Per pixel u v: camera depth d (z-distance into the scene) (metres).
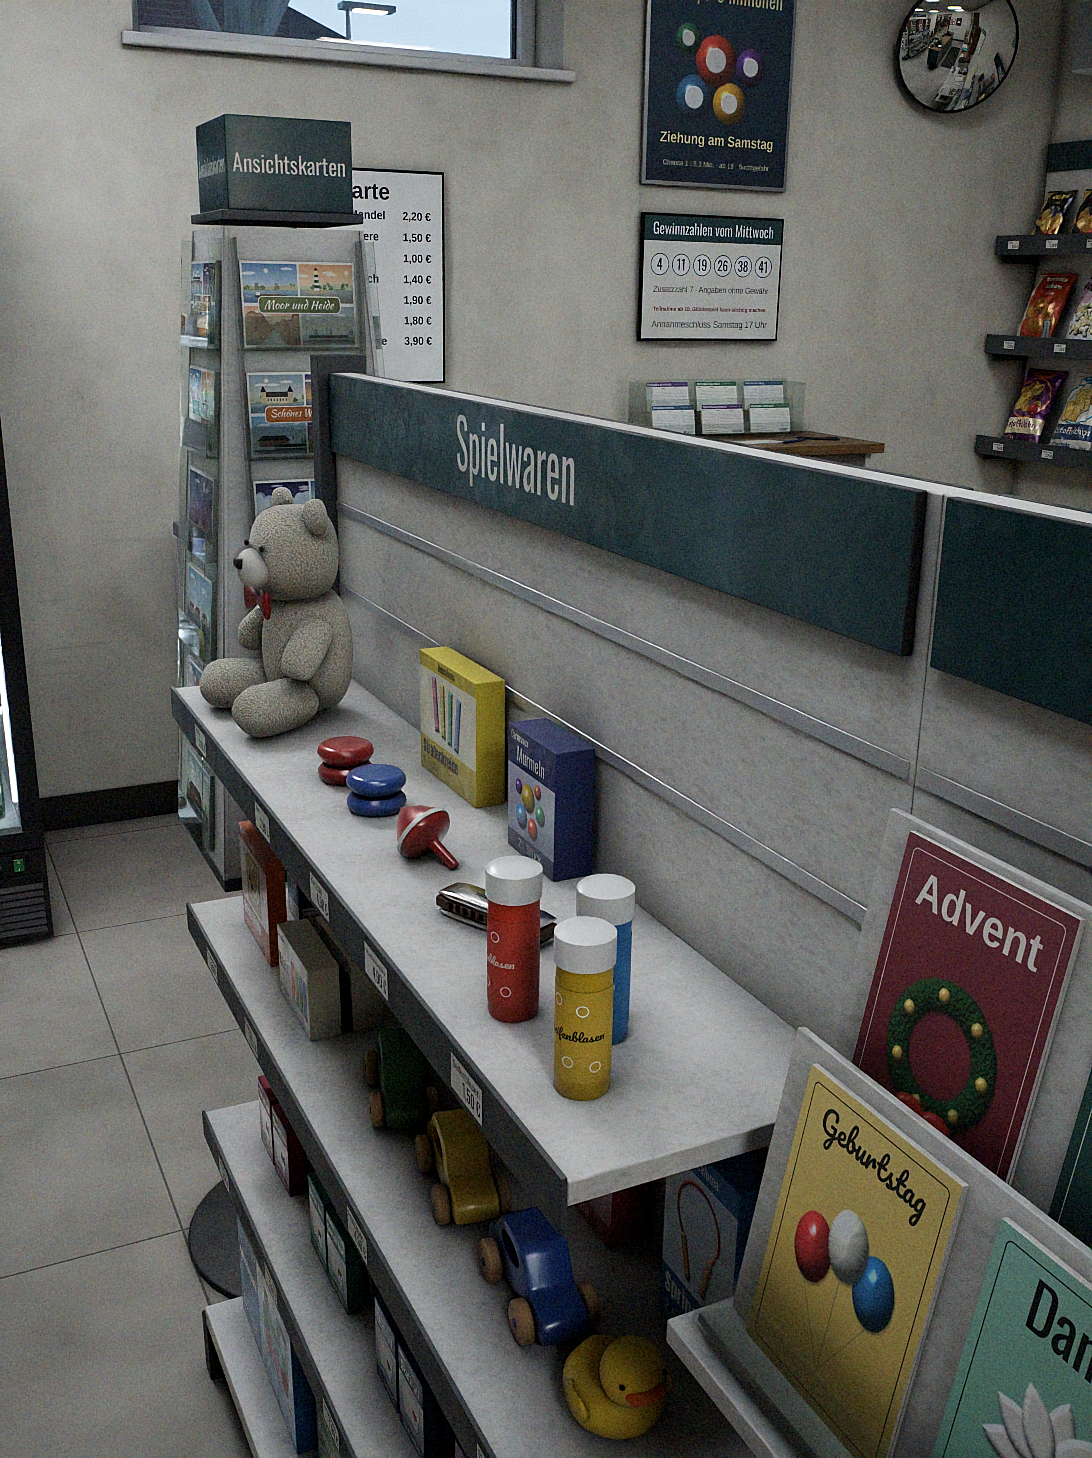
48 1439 1.822
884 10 4.308
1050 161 4.719
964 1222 0.623
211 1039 2.811
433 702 1.325
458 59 3.947
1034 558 0.649
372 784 1.226
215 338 1.722
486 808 1.266
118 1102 2.587
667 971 0.968
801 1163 0.721
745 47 4.116
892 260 4.586
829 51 4.263
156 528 3.763
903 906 0.703
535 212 3.989
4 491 2.879
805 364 4.549
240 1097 2.612
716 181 4.199
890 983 0.708
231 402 1.725
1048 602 0.645
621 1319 1.029
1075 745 0.651
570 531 1.084
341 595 1.679
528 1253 1.012
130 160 3.473
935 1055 0.677
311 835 1.196
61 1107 2.567
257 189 1.688
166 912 3.376
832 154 4.371
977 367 4.875
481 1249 1.067
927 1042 0.683
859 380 4.664
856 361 4.636
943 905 0.678
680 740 0.985
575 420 1.068
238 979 1.525
